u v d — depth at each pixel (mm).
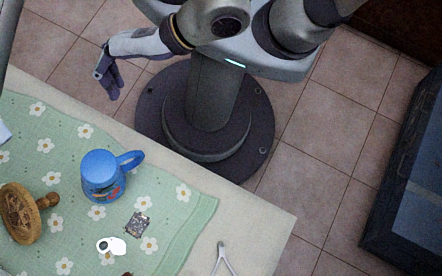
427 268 1686
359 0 937
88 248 994
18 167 1044
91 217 1018
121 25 2131
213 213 1044
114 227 1015
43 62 2030
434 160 1669
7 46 714
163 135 1904
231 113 1863
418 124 1837
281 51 1163
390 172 1885
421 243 1555
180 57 2096
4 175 1035
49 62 2032
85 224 1012
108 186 961
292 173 1941
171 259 1000
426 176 1644
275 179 1925
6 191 953
